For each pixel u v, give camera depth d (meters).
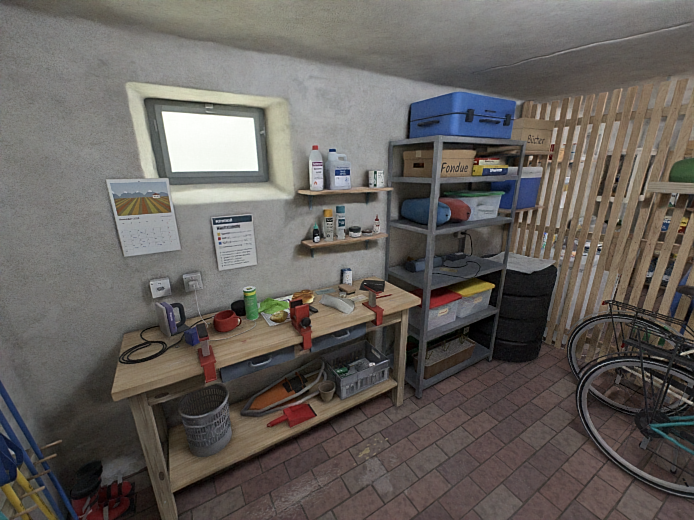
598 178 2.334
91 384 1.517
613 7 1.118
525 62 1.708
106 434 1.609
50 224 1.289
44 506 1.055
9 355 1.305
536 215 2.770
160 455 1.352
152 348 1.396
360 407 2.180
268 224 1.785
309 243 1.841
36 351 1.373
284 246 1.872
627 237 2.254
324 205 1.942
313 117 1.764
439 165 1.755
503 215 2.998
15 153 1.183
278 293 1.925
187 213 1.543
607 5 1.101
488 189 2.777
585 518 1.481
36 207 1.253
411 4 1.077
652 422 1.574
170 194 1.476
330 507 1.539
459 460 1.779
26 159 1.200
